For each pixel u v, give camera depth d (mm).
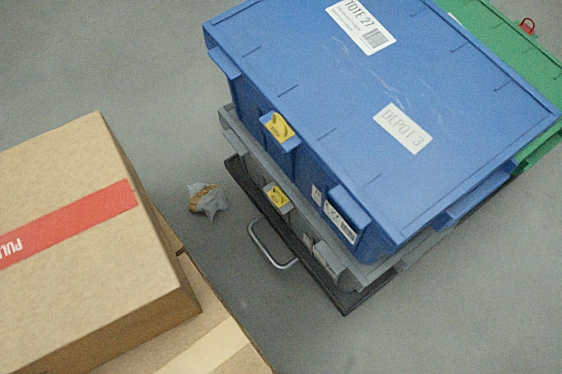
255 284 1064
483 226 1127
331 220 715
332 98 598
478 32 930
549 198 1160
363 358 998
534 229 1125
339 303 903
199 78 1302
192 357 635
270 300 1049
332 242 738
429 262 1089
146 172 1179
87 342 506
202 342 644
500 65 619
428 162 561
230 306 1042
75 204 539
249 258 1089
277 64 620
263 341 1011
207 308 664
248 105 720
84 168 561
